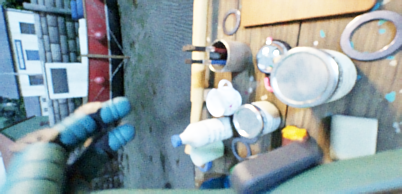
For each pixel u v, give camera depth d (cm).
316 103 27.3
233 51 46.5
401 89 27.4
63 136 6.7
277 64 32.3
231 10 55.9
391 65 28.1
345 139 32.3
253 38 50.2
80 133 7.3
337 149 33.4
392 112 28.5
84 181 6.8
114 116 8.7
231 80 59.4
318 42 36.5
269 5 43.7
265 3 44.6
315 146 38.7
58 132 6.7
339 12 32.1
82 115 7.7
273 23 44.6
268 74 44.5
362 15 30.5
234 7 55.3
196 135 50.1
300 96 29.6
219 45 52.7
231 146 62.1
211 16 65.3
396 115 28.1
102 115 8.4
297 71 29.6
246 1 49.6
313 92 27.8
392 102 28.4
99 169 7.9
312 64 27.6
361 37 30.8
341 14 32.4
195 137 50.1
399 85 27.6
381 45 28.9
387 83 28.7
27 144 6.0
